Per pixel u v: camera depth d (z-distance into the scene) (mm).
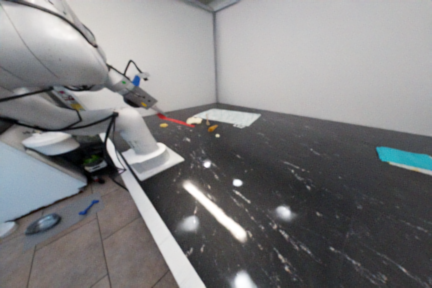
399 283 195
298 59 828
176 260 225
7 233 849
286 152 533
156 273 683
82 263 724
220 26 1034
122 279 664
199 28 995
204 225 275
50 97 1565
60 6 131
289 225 273
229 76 1258
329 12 639
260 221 281
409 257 223
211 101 1535
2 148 725
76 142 988
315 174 412
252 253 230
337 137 656
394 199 326
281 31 803
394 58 594
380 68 636
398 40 561
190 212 302
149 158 395
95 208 1027
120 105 910
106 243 810
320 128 771
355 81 718
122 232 867
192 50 1050
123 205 1051
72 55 135
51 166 925
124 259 737
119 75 331
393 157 470
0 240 832
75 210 1013
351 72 708
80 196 1136
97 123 259
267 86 1066
